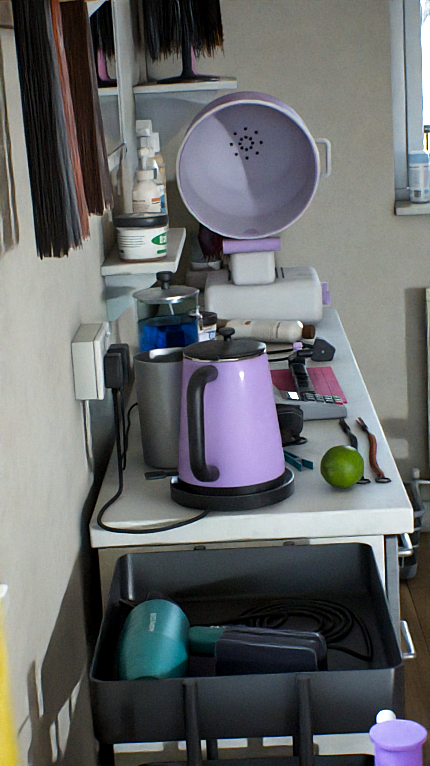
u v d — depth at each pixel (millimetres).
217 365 1992
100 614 2211
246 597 1932
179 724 1540
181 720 1539
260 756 2068
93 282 2353
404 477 4258
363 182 4065
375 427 2407
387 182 4064
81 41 1738
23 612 1510
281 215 3279
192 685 1513
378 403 4209
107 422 2461
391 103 4015
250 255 3245
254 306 3269
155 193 2660
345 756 1984
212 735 1542
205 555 1922
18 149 1636
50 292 1839
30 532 1582
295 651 1574
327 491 2075
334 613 1856
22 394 1575
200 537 1995
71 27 1733
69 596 1871
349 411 2522
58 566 1784
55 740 1687
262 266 3250
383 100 4013
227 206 3351
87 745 1976
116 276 2549
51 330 1830
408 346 4169
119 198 2924
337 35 3976
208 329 3073
